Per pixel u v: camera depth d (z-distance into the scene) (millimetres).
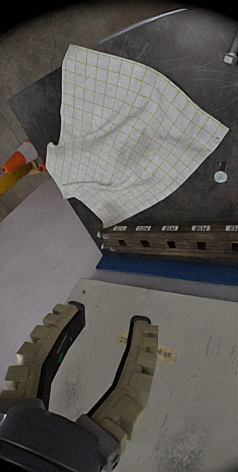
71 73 373
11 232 1325
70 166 549
